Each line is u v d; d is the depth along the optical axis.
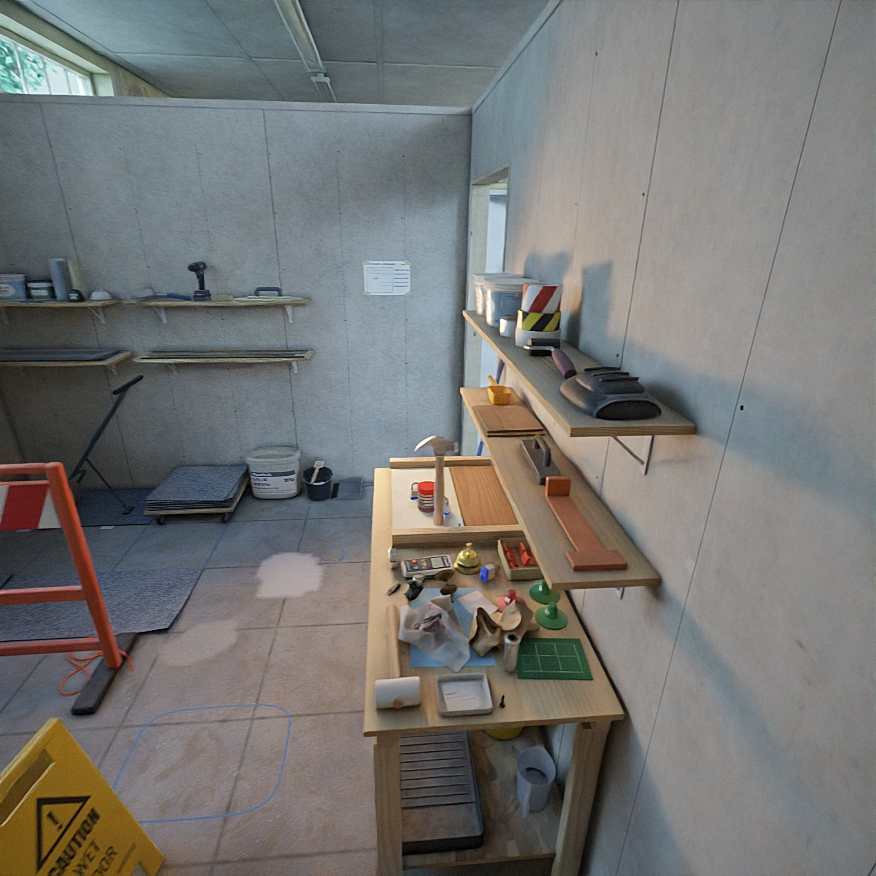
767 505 0.716
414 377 3.602
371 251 3.255
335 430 3.707
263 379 3.518
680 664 0.944
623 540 1.120
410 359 3.549
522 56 1.910
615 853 1.248
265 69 5.110
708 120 0.827
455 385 3.650
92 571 2.010
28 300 3.089
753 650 0.751
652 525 1.034
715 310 0.820
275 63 4.916
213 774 1.817
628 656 1.154
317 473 3.705
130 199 3.031
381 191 3.126
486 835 1.490
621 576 1.004
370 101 6.372
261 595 2.690
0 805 1.234
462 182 3.144
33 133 2.866
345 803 1.726
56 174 2.951
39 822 1.254
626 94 1.103
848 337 0.584
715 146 0.811
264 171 3.033
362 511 3.492
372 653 1.298
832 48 0.597
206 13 3.767
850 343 0.582
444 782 1.611
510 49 4.451
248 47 4.480
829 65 0.601
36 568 2.878
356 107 2.942
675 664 0.961
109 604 2.604
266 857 1.576
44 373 3.380
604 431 0.865
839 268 0.594
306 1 3.545
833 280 0.602
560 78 1.508
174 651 2.330
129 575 2.820
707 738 0.867
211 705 2.072
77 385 3.428
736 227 0.767
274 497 3.615
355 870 1.547
